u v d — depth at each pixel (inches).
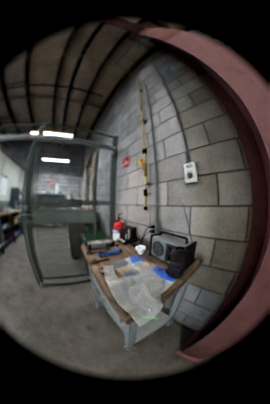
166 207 32.41
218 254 16.76
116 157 65.03
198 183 23.38
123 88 65.64
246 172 12.21
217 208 18.85
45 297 24.22
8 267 27.48
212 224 19.62
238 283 8.98
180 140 27.20
